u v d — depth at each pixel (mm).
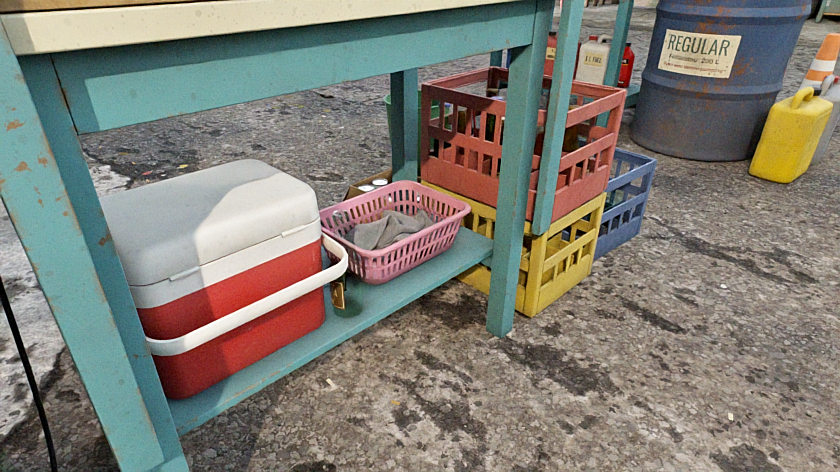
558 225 1266
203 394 817
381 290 1059
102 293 514
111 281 564
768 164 2123
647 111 2432
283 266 837
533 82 989
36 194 446
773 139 2081
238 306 804
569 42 938
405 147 1299
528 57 960
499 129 1213
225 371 837
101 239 542
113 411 569
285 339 904
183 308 738
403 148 1299
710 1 2072
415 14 729
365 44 688
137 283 685
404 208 1303
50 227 462
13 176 430
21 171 433
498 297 1244
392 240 1156
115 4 454
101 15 447
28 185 439
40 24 421
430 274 1110
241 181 861
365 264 1136
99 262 549
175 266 705
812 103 2042
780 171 2099
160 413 669
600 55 2572
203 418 785
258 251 789
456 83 1425
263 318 850
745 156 2334
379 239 1167
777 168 2104
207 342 790
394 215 1172
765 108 2248
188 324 754
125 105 514
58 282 483
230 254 764
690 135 2306
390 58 726
